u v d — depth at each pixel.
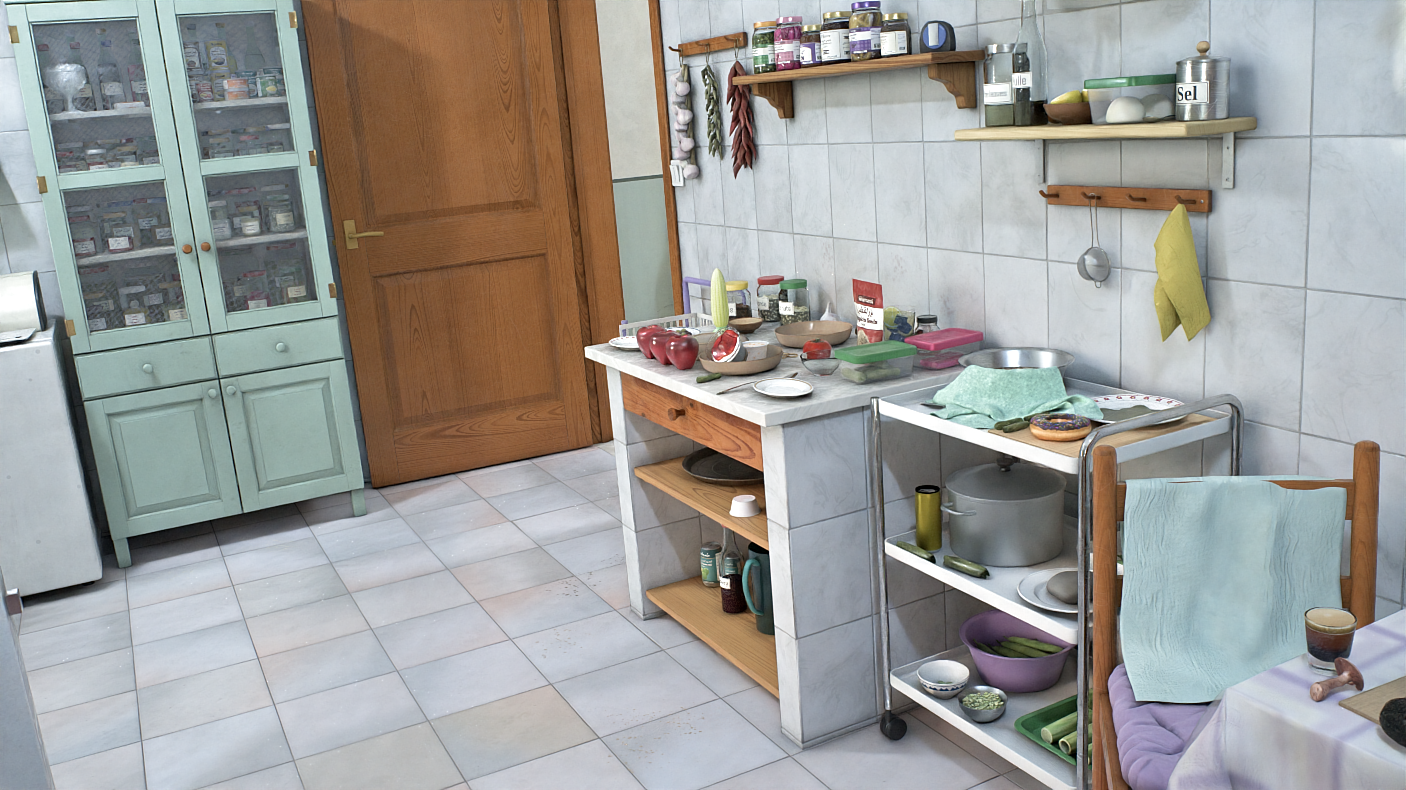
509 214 4.704
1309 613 1.221
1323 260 1.878
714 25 3.503
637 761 2.554
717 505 2.808
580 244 4.895
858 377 2.487
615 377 3.128
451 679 3.006
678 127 3.706
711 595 3.180
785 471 2.396
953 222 2.690
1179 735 1.591
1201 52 1.920
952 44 2.458
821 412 2.388
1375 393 1.837
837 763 2.483
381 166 4.462
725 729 2.658
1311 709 1.147
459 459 4.802
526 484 4.594
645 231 5.182
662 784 2.458
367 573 3.786
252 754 2.702
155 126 3.797
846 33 2.783
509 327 4.792
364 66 4.368
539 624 3.298
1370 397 1.846
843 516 2.487
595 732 2.691
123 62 4.088
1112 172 2.242
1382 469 1.849
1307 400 1.950
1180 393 2.191
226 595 3.688
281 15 3.914
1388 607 1.880
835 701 2.566
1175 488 1.770
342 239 4.448
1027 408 2.197
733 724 2.677
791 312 3.181
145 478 3.968
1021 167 2.461
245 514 4.495
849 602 2.536
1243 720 1.181
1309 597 1.742
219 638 3.365
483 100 4.579
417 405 4.691
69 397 3.972
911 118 2.757
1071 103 2.108
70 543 3.731
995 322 2.623
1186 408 1.963
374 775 2.576
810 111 3.130
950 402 2.295
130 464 3.937
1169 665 1.753
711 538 3.324
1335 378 1.896
